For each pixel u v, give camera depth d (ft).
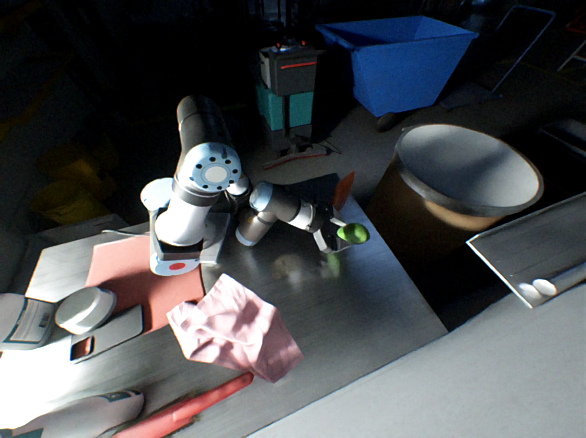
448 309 3.209
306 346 1.550
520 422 0.461
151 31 16.355
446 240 3.106
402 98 7.553
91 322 1.529
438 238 3.105
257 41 15.088
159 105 9.479
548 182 3.343
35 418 0.911
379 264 1.938
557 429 0.405
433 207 2.749
